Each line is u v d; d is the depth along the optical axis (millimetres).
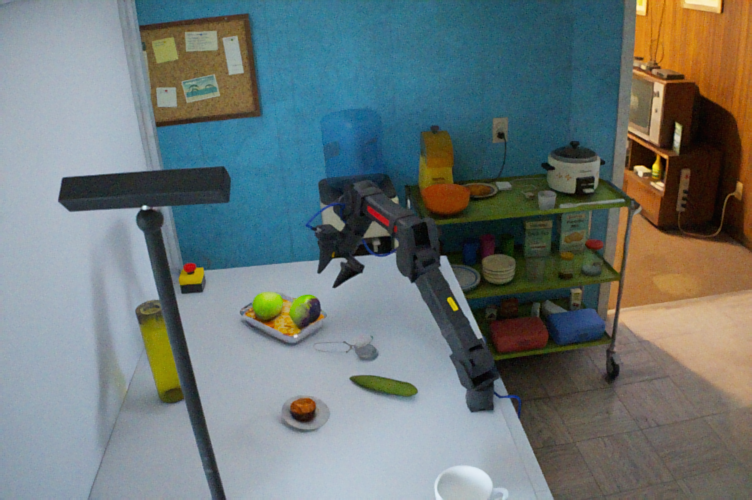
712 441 2402
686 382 2762
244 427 1370
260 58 2516
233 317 1799
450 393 1440
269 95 2587
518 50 2628
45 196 1147
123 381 1486
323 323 1746
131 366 1558
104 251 1448
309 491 1192
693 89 3942
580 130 2821
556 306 3025
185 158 2656
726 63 3900
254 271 2055
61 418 1118
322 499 1172
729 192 4072
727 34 3833
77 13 1353
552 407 2694
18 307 1003
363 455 1275
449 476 1145
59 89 1240
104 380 1362
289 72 2556
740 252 3886
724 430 2451
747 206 3888
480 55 2619
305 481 1217
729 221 4109
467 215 2494
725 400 2620
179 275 2007
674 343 3047
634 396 2711
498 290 2640
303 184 2774
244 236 2846
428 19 2529
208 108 2568
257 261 2907
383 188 2567
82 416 1216
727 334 3074
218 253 2866
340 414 1396
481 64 2637
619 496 2205
